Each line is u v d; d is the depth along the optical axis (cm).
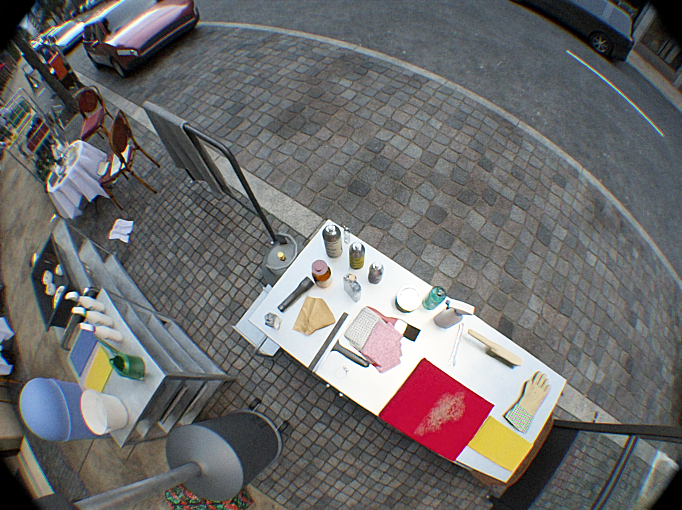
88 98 224.0
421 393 97.5
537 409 93.9
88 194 213.5
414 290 108.4
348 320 111.3
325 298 116.0
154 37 302.4
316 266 103.7
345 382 104.4
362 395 102.4
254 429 145.4
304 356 108.3
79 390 132.1
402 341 109.0
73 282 115.2
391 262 120.2
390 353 104.1
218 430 114.5
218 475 97.9
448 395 96.5
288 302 112.8
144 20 286.1
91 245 168.3
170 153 201.3
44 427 80.4
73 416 108.6
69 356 105.7
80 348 107.5
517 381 99.9
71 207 202.8
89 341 109.2
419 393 97.6
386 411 95.8
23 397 78.6
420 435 91.7
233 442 112.8
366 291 116.4
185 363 154.6
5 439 113.6
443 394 96.8
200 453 101.1
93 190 218.8
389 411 95.8
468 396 95.8
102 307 113.8
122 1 264.8
